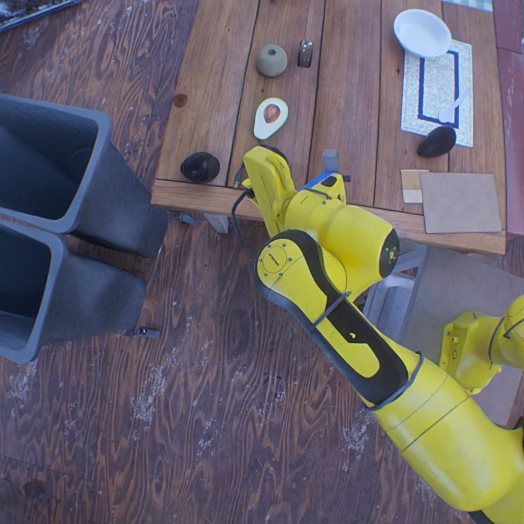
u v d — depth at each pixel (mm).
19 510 1455
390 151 884
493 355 763
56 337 829
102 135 762
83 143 970
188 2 1794
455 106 889
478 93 908
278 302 483
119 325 1267
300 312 461
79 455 1495
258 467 1490
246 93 907
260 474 1485
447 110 891
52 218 1391
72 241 1624
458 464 353
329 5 945
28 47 1774
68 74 1743
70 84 1734
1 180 1062
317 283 457
